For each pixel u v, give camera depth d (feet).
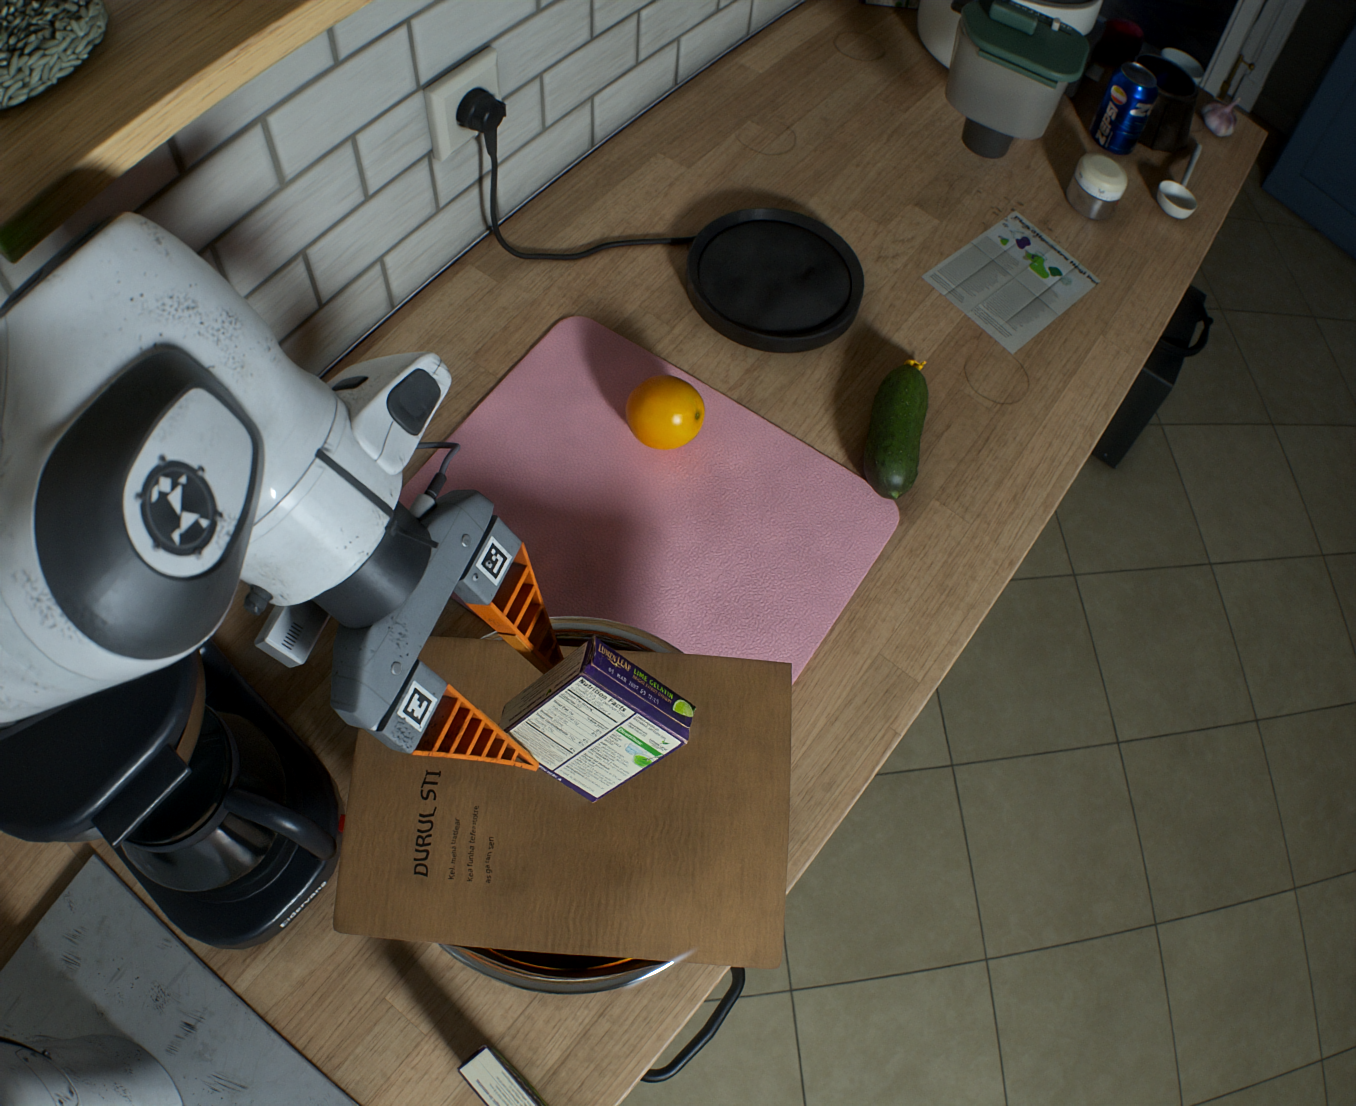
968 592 2.903
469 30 2.671
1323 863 5.463
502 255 3.389
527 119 3.180
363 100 2.542
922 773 5.731
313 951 2.493
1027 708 5.886
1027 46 2.757
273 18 1.348
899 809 5.648
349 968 2.478
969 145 3.232
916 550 2.955
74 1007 2.377
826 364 3.217
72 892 2.499
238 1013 2.394
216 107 2.158
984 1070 5.064
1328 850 5.495
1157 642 6.061
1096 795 5.672
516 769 2.301
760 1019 5.197
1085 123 3.795
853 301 3.246
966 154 3.658
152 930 2.469
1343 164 6.925
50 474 1.001
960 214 3.516
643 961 2.163
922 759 5.764
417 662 1.665
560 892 2.178
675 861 2.209
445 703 1.746
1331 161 7.002
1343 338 7.205
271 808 2.082
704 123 3.679
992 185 3.591
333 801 2.528
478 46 2.753
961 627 2.860
